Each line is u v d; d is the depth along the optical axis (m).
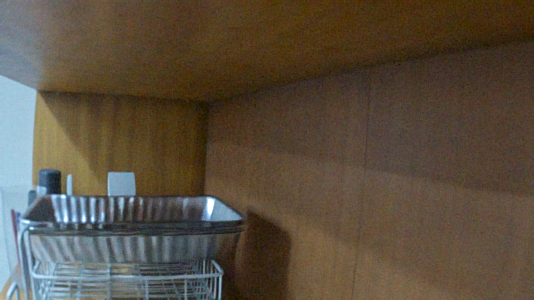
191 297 0.735
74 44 0.362
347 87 0.459
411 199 0.349
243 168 0.802
